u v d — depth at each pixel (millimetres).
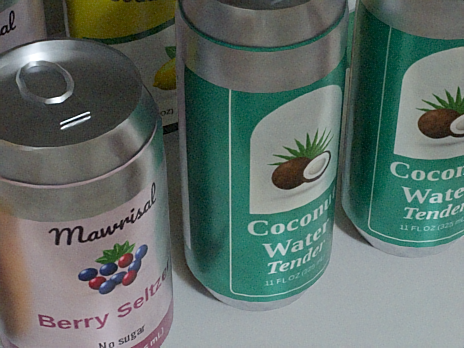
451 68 410
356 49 433
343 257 486
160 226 400
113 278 392
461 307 466
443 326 459
